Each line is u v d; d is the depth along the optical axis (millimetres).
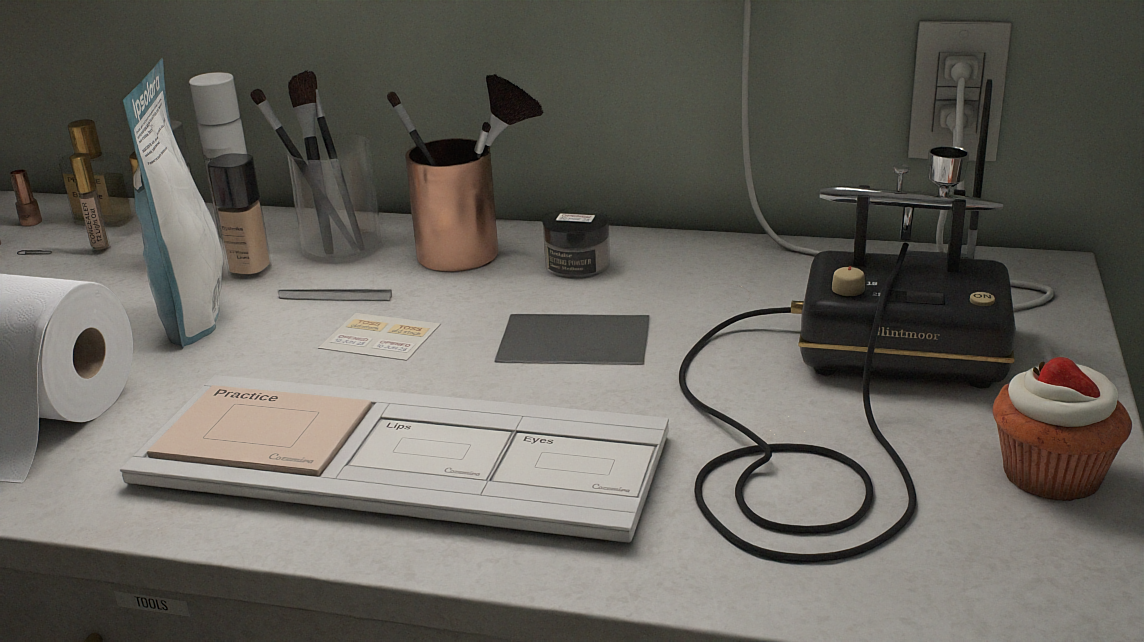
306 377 906
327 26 1127
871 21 1004
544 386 878
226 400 848
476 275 1048
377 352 933
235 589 720
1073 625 637
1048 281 986
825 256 912
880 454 782
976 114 1009
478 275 1048
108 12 1177
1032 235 1050
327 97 1159
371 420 821
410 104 1141
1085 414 702
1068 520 714
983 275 871
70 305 832
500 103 1021
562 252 1024
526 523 721
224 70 1174
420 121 1146
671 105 1078
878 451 785
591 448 780
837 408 833
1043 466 721
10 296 831
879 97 1030
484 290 1022
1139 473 751
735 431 814
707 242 1086
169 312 952
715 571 688
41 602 794
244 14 1142
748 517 729
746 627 647
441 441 795
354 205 1205
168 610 767
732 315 961
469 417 818
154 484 782
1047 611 647
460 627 688
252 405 840
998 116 1007
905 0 990
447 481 753
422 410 829
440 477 757
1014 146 1020
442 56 1111
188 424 822
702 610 660
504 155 1140
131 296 1044
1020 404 720
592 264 1029
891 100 1028
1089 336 904
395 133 1158
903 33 1002
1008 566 680
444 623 690
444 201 1027
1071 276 992
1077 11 962
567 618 665
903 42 1005
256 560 717
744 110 1034
